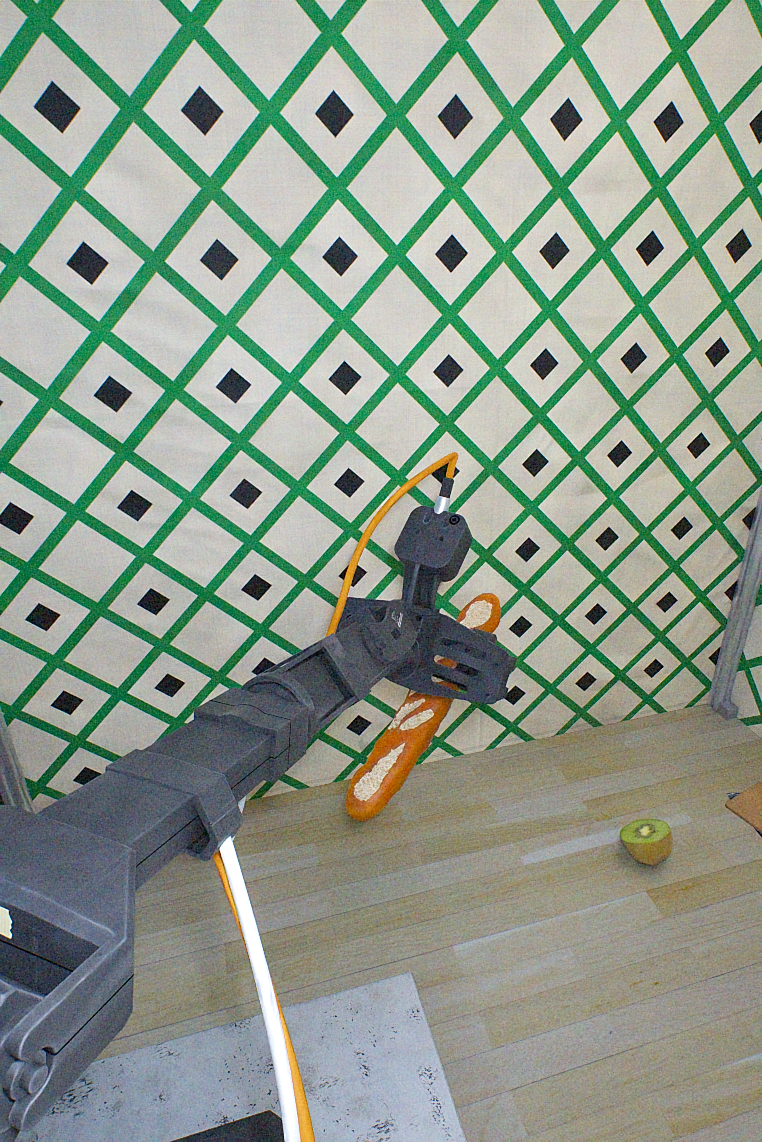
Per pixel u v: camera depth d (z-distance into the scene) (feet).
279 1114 1.673
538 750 2.915
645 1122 1.693
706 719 3.080
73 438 1.927
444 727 2.799
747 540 2.801
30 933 0.610
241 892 0.823
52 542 2.039
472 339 2.116
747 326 2.361
